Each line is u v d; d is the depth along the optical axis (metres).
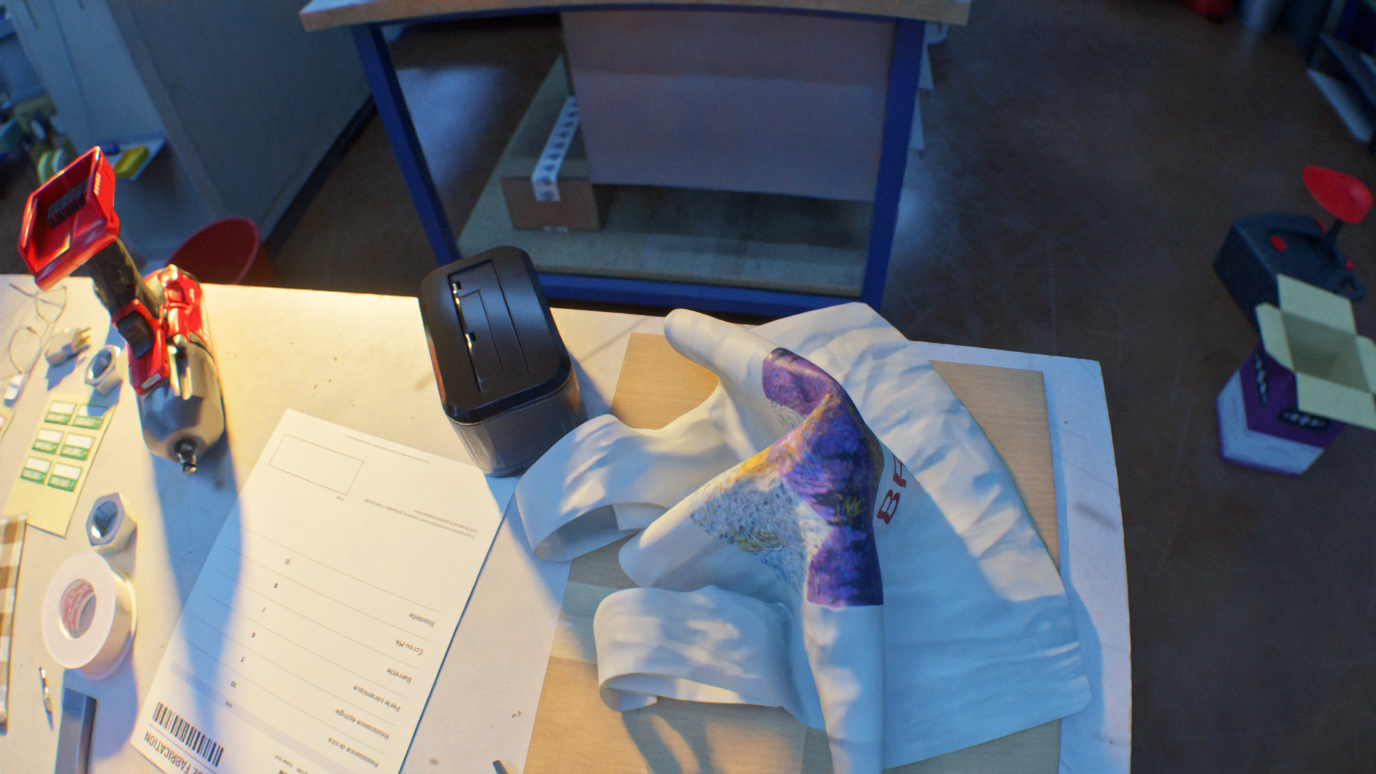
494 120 2.184
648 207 1.638
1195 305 1.617
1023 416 0.484
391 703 0.392
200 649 0.407
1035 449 0.468
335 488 0.482
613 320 0.558
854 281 1.478
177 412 0.450
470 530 0.461
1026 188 1.883
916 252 1.753
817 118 1.163
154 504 0.477
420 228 1.908
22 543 0.450
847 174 1.245
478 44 2.507
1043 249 1.745
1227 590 1.185
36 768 0.332
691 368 0.523
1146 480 1.352
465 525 0.463
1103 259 1.719
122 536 0.448
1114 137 2.028
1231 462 1.346
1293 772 0.927
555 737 0.378
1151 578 1.227
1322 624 1.095
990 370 0.508
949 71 2.239
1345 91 2.319
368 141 2.190
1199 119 2.109
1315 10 2.319
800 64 1.086
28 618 0.409
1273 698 1.031
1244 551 1.227
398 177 2.055
